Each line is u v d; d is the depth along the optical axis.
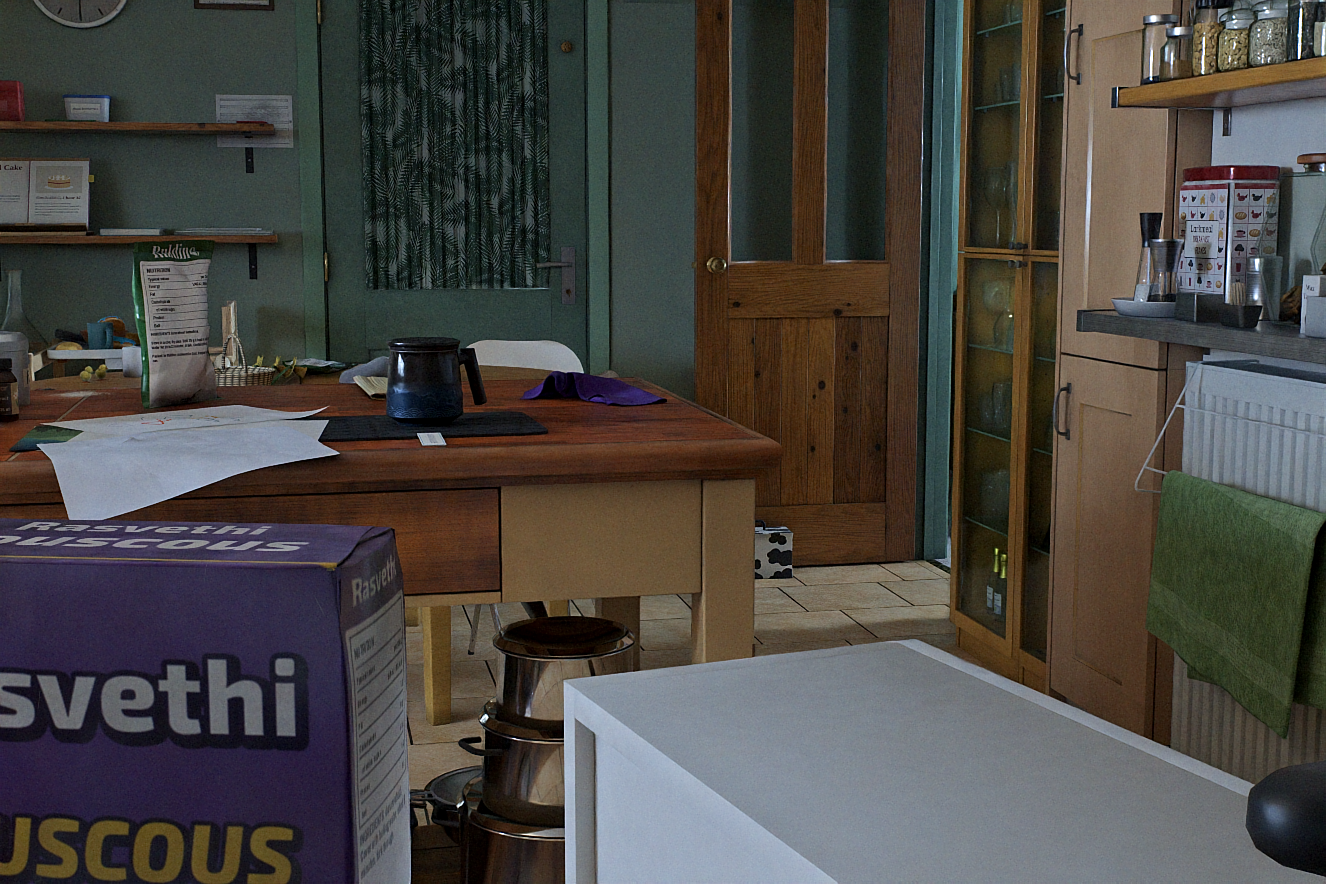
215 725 0.326
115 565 0.324
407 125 5.172
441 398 1.922
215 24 5.021
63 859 0.333
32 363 4.393
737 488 1.864
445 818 2.378
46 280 5.014
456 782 2.517
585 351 5.393
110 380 4.168
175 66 5.012
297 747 0.325
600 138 5.295
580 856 1.374
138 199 5.040
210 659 0.324
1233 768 2.729
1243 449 2.674
